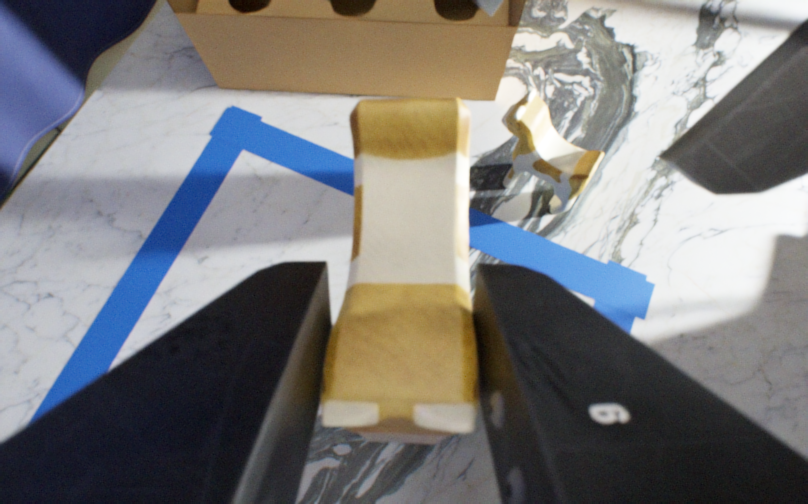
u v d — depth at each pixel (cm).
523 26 48.8
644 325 38.7
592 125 44.9
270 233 41.4
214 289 39.7
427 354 8.8
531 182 42.9
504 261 40.5
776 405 36.6
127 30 48.0
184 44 48.2
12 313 39.1
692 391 6.2
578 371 6.6
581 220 41.7
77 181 43.1
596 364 6.7
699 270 40.2
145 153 44.0
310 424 8.2
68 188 42.9
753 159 7.9
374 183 12.0
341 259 40.6
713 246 40.9
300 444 7.4
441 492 34.7
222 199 42.5
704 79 46.5
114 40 47.8
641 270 40.2
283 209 42.1
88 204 42.3
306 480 34.9
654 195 42.5
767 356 37.8
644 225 41.5
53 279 40.1
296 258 40.6
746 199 42.3
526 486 5.8
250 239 41.2
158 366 6.5
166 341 7.1
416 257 11.5
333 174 43.2
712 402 6.0
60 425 5.5
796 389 37.0
